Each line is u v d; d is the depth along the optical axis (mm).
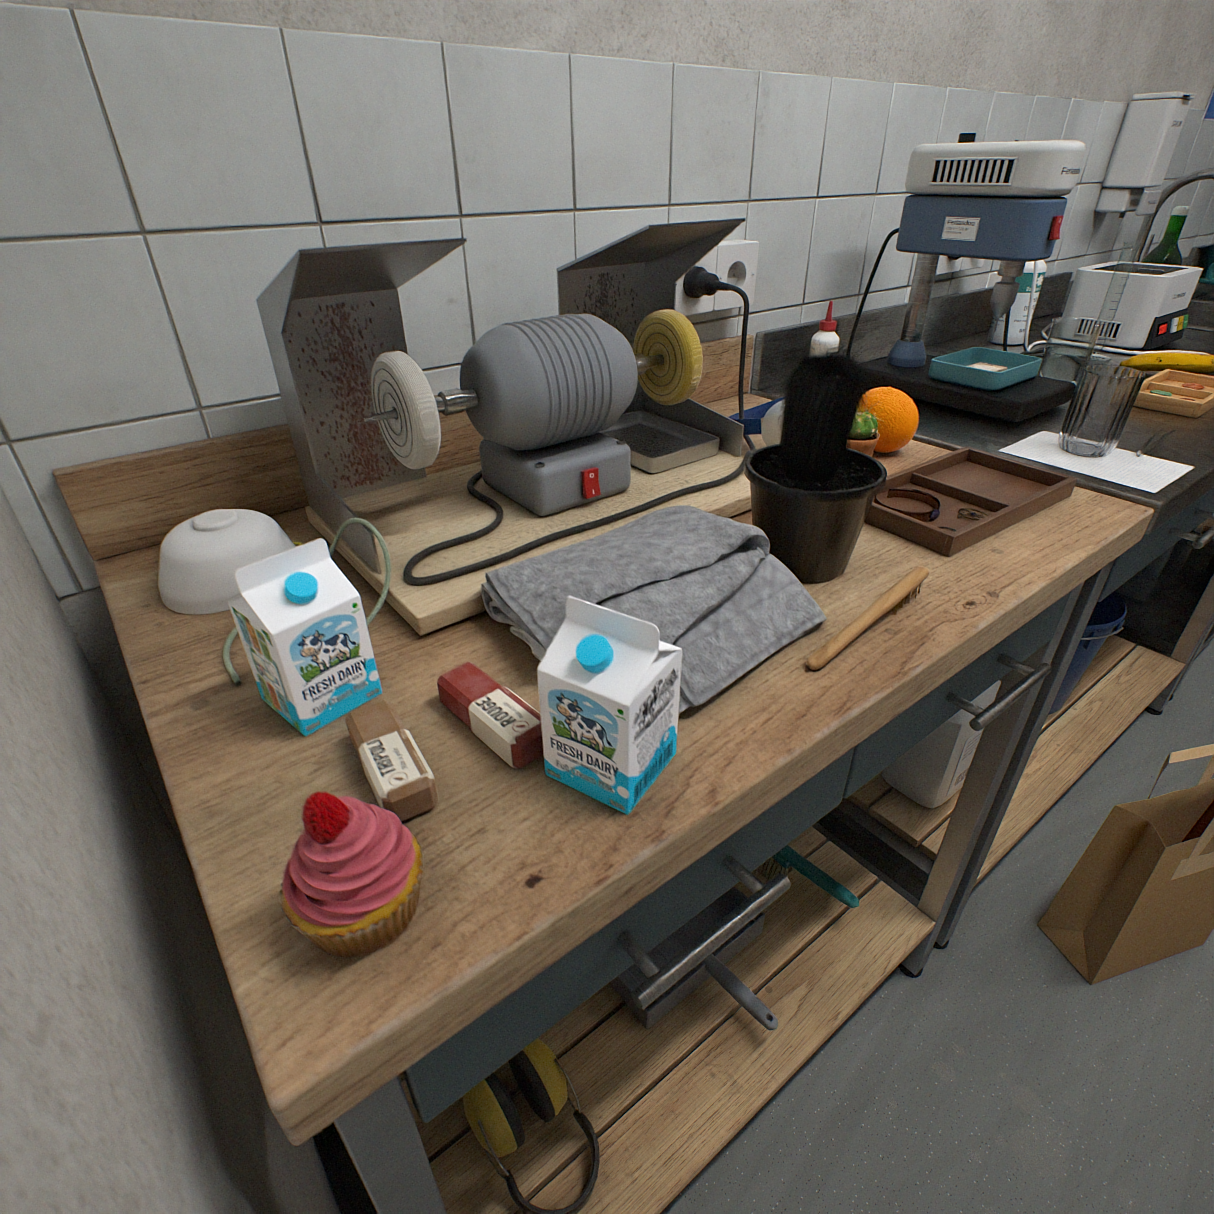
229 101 602
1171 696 1851
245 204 639
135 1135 258
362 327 679
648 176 881
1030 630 759
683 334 731
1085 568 680
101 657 728
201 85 587
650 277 848
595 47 777
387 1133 397
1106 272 1334
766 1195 976
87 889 337
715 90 889
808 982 1057
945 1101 1071
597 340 663
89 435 640
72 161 559
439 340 804
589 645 373
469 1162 870
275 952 335
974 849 1136
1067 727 1526
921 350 1134
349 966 329
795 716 475
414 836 393
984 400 1004
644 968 450
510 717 438
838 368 552
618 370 673
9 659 378
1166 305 1322
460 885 366
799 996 1039
